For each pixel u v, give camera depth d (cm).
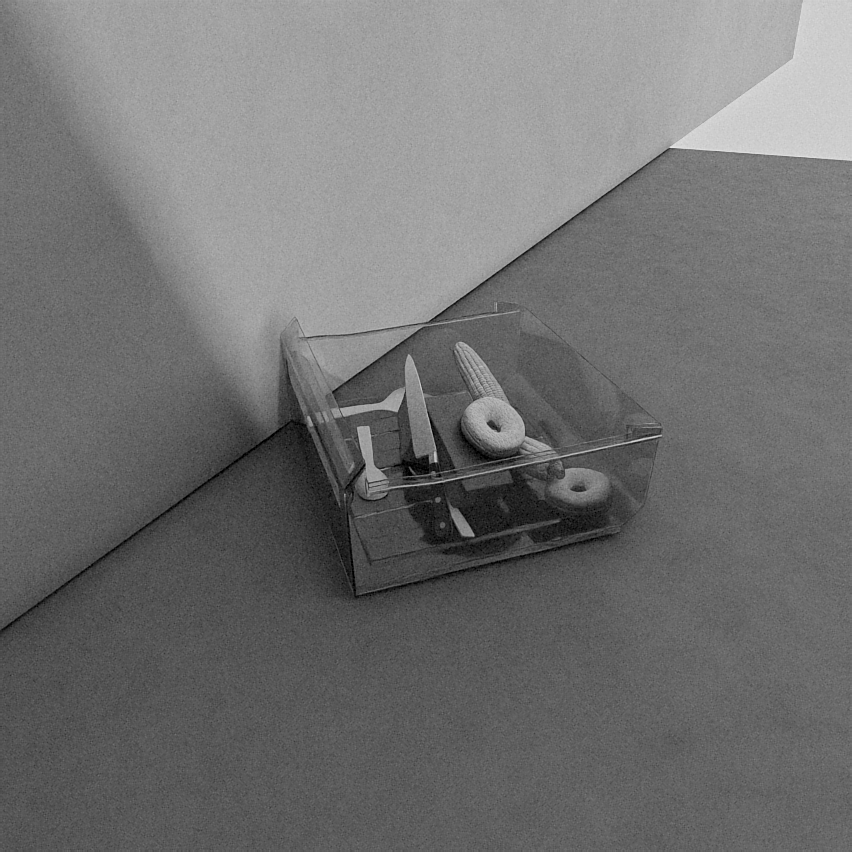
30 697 84.4
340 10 119.9
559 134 204.6
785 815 70.2
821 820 69.7
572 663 86.0
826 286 176.9
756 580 96.2
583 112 215.8
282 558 102.6
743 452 120.4
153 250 99.3
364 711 81.4
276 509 111.8
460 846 68.8
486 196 176.2
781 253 196.6
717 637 88.5
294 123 116.6
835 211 225.4
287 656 88.2
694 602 93.3
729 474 115.6
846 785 72.5
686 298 173.6
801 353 148.6
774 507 108.5
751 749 76.1
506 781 74.0
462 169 163.9
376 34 128.8
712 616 91.3
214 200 106.3
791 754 75.5
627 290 178.8
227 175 107.3
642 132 266.7
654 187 254.2
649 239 209.3
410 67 139.3
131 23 89.5
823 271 185.0
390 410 131.6
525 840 69.0
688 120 316.6
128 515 105.4
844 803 71.0
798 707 80.1
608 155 241.7
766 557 99.7
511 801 72.2
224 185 107.2
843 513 106.8
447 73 150.5
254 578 99.5
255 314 118.4
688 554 100.7
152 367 103.4
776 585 95.3
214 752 77.8
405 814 71.5
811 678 83.2
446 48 148.2
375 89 131.9
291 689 84.2
